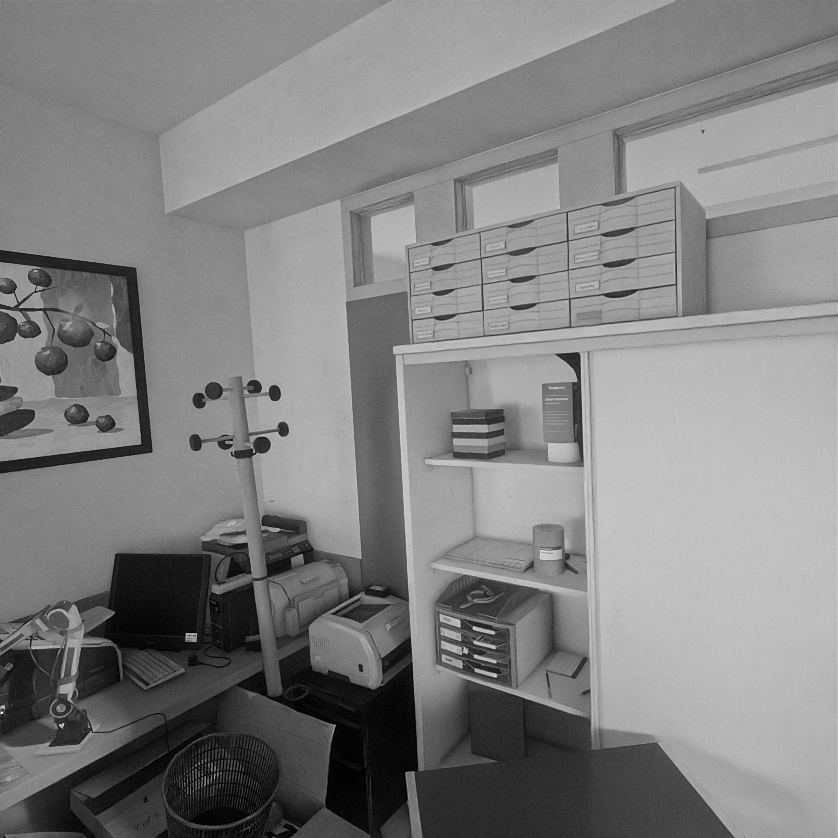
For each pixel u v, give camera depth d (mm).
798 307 1220
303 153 2083
